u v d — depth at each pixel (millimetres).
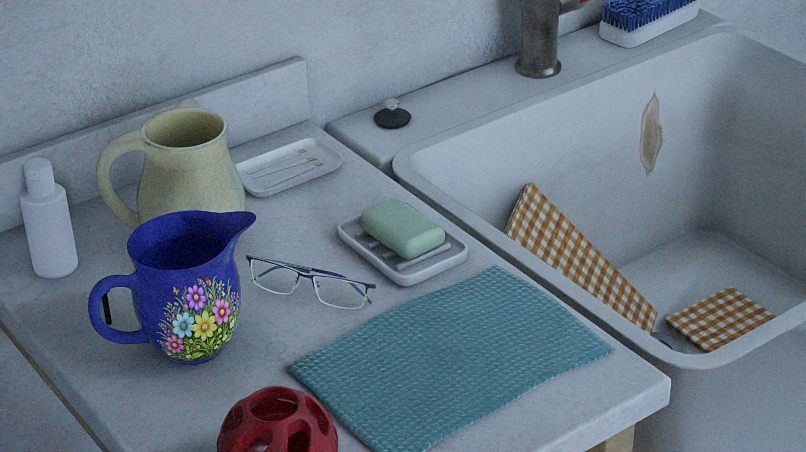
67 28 1491
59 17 1480
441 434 1250
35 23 1466
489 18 1849
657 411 1422
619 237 1989
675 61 1909
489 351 1345
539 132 1807
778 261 2005
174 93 1608
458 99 1798
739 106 1975
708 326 1888
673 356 1372
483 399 1288
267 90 1664
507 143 1781
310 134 1694
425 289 1435
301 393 1191
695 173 2033
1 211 1523
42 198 1418
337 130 1742
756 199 2003
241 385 1319
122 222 1547
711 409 1410
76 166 1554
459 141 1730
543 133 1813
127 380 1328
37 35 1474
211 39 1605
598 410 1280
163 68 1584
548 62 1835
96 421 1295
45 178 1409
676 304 1951
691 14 1962
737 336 1871
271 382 1321
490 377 1313
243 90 1643
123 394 1312
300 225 1535
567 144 1848
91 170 1568
